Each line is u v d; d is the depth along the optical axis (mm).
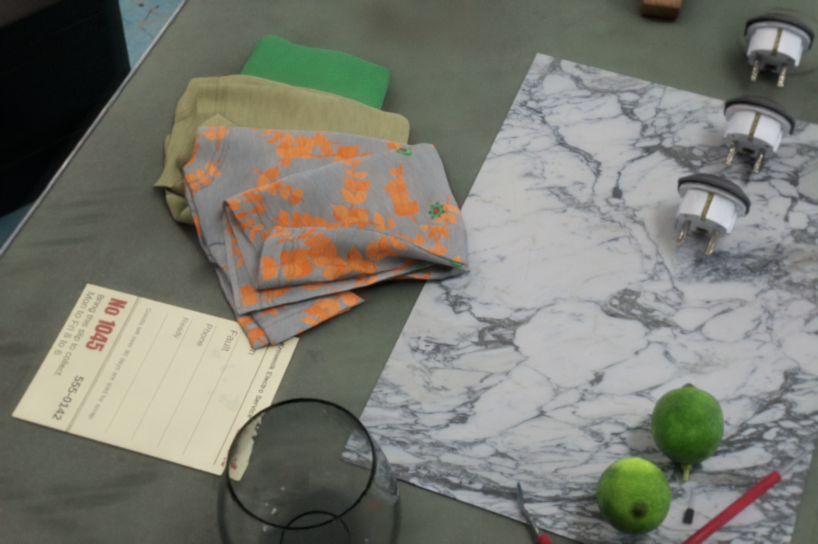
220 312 871
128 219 920
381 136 938
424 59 1006
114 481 799
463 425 814
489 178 932
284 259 870
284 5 1045
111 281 888
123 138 965
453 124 965
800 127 953
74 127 2119
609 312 861
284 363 845
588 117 964
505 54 1007
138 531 779
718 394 823
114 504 790
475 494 786
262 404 828
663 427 773
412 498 787
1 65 1828
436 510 782
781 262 882
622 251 891
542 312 863
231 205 881
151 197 931
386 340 855
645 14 1025
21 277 892
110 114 980
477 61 1003
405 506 784
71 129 2118
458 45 1014
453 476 794
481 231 904
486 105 976
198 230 895
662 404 778
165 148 955
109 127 972
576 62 1000
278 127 933
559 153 944
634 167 934
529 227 905
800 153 938
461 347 848
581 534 769
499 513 778
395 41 1018
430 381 834
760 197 915
